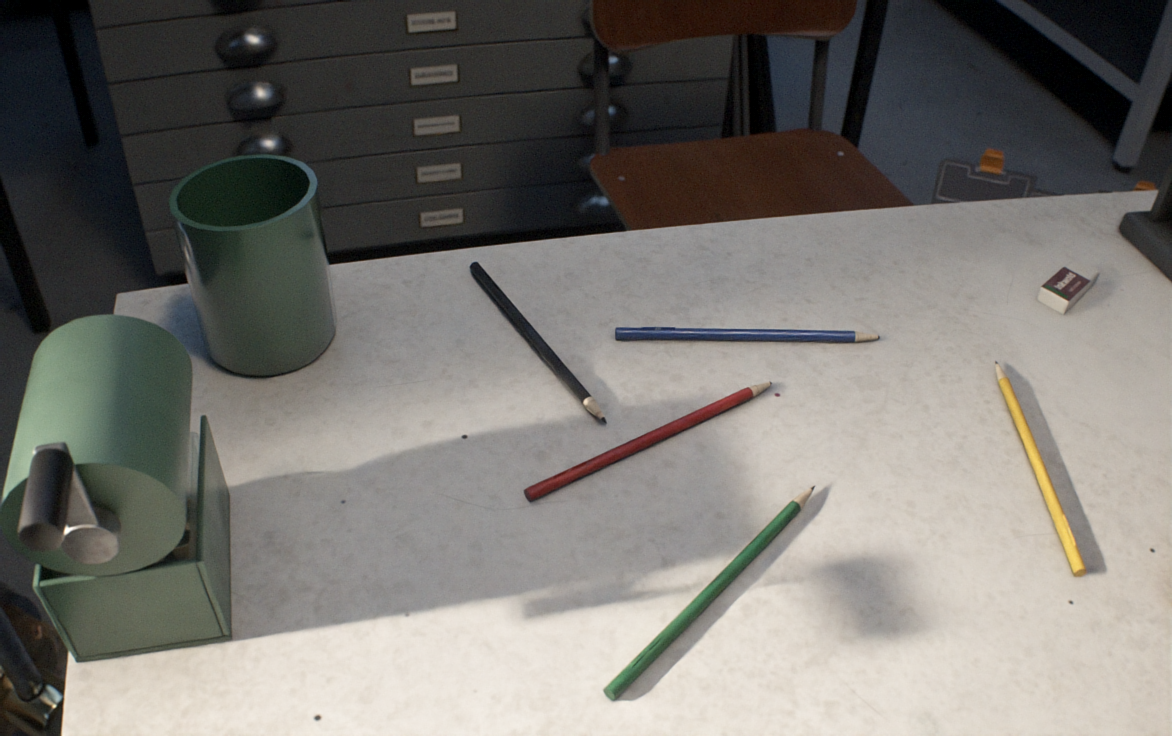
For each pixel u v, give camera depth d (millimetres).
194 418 538
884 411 566
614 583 471
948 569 485
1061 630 459
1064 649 451
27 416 375
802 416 560
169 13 1426
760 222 704
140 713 407
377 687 425
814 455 538
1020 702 430
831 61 2734
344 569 470
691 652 445
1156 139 2540
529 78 1660
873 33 1754
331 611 452
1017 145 2435
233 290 519
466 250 663
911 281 662
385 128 1656
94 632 411
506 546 485
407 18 1534
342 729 409
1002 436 556
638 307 626
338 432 535
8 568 1355
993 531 504
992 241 705
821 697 430
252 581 461
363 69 1575
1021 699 431
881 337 616
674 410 559
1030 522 509
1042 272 680
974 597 473
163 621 417
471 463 523
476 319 610
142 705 410
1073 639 456
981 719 424
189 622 422
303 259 529
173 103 1525
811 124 1441
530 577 472
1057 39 2508
